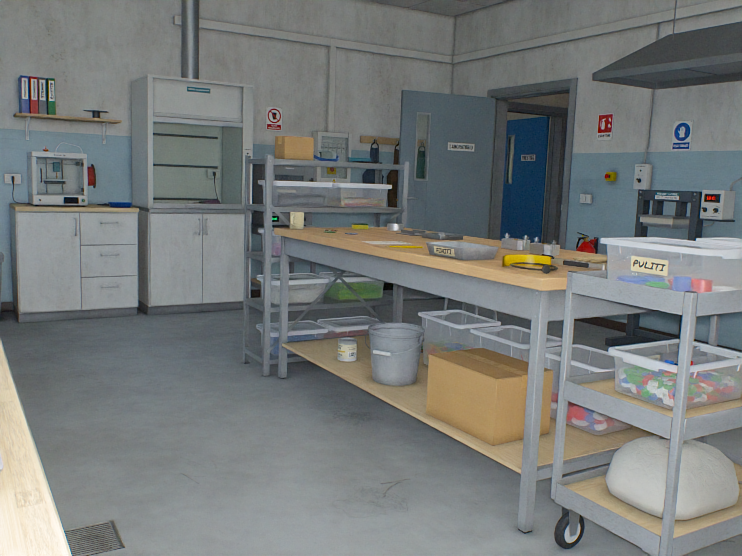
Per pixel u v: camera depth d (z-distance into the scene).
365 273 3.363
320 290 4.519
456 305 7.047
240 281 6.331
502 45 7.203
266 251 4.200
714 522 2.178
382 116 7.547
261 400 3.843
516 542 2.416
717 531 2.117
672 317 5.627
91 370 4.298
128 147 6.287
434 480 2.893
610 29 5.978
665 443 2.319
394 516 2.571
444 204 7.250
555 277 2.358
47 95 5.729
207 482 2.797
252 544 2.339
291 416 3.604
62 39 5.908
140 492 2.689
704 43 4.638
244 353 4.572
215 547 2.312
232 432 3.350
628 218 5.953
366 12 7.287
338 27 7.152
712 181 5.290
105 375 4.204
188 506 2.590
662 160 5.650
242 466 2.963
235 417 3.559
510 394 2.702
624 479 2.275
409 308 6.786
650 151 5.744
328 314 6.340
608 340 5.466
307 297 4.480
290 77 6.966
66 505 2.563
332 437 3.332
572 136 6.434
